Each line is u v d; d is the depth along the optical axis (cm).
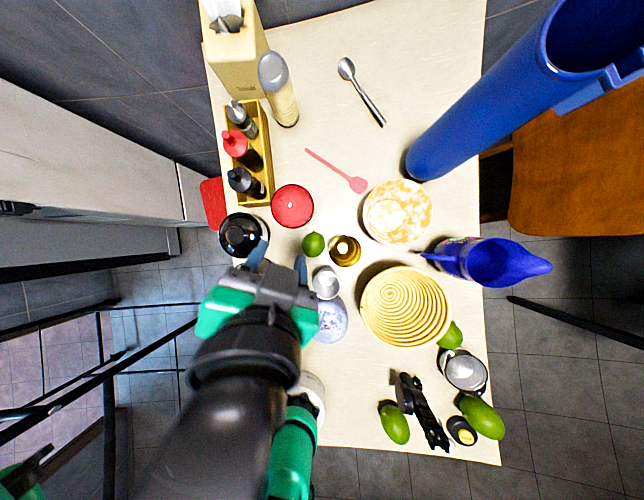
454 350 37.6
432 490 119.7
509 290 106.2
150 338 135.1
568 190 39.0
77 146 55.9
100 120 64.6
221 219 75.1
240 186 32.6
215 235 124.0
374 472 123.2
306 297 12.1
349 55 38.5
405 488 121.5
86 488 124.3
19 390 147.8
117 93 54.4
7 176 45.4
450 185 38.1
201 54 44.5
